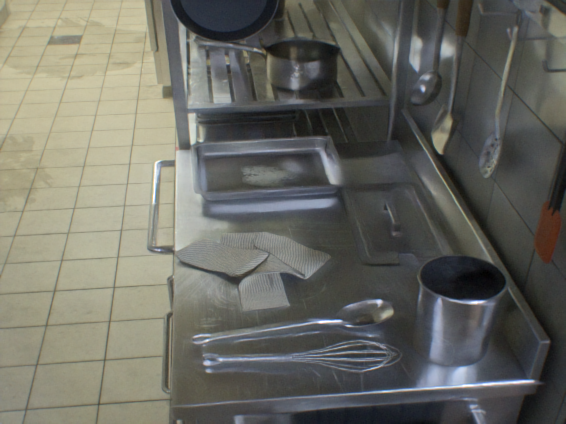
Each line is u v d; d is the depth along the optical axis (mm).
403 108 1896
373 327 1300
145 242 2995
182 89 1807
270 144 1846
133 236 3033
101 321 2586
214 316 1329
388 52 2083
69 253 2935
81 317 2605
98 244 2986
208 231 1563
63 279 2792
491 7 1312
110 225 3104
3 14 5385
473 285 1241
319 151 1860
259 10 1664
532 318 1178
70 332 2539
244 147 1843
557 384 1165
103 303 2669
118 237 3027
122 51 4872
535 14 1124
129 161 3583
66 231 3069
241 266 1424
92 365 2402
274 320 1319
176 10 1620
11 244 2995
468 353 1194
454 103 1484
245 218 1604
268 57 1952
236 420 1203
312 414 1211
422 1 1721
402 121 1849
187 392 1174
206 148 1834
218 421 1200
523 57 1196
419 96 1632
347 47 2240
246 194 1651
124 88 4346
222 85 1997
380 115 2244
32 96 4256
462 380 1190
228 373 1208
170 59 1755
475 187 1465
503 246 1344
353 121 2682
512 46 1156
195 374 1207
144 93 4282
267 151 1854
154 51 4061
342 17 2484
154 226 1599
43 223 3121
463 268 1228
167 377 1315
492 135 1286
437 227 1560
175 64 1764
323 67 1927
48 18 5468
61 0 5850
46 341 2502
